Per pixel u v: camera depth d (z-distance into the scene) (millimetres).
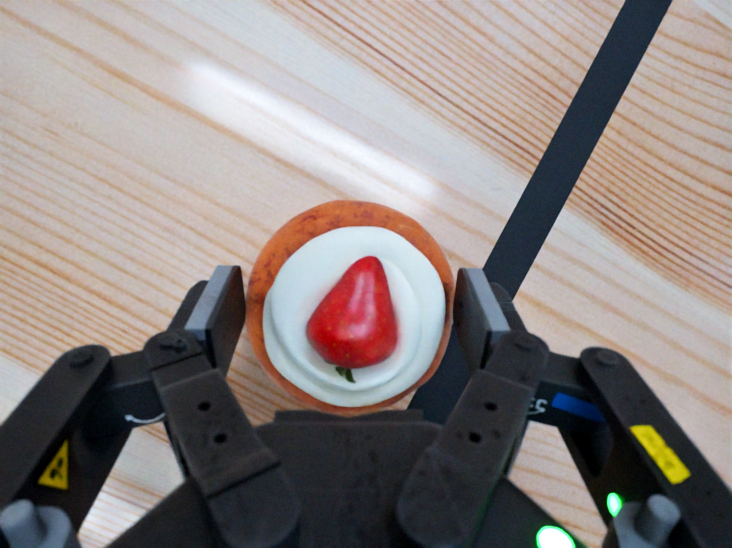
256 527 67
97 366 106
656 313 226
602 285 222
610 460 100
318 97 203
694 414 232
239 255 204
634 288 224
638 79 216
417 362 151
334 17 201
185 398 92
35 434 89
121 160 197
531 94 212
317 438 92
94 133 195
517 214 215
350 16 202
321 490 82
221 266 150
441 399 218
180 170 199
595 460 112
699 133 221
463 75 208
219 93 198
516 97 211
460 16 206
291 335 144
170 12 194
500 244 215
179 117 198
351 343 133
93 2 191
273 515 69
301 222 158
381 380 144
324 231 156
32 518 76
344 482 84
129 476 206
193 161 199
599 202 219
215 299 133
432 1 204
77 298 199
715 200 225
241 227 203
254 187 203
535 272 218
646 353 227
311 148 204
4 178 192
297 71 201
